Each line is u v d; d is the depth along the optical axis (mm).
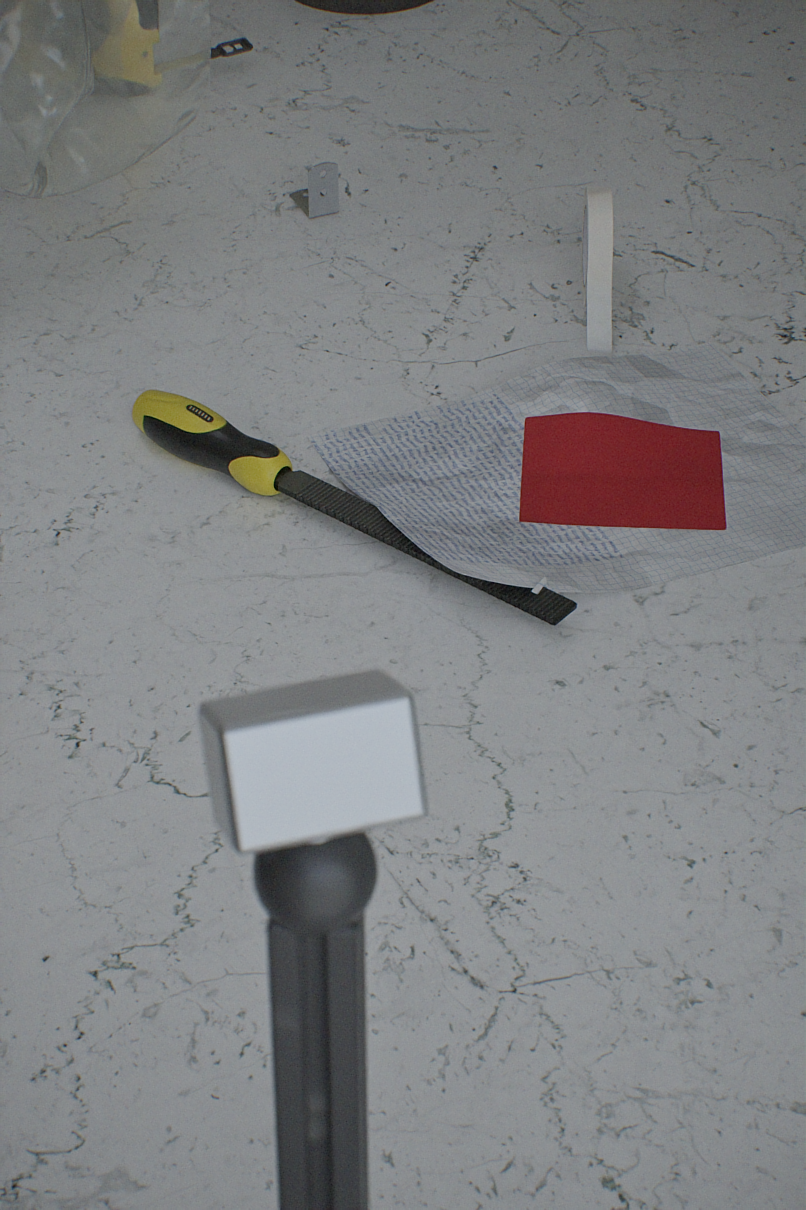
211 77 1947
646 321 1666
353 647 1396
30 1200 1098
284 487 1488
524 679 1374
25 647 1397
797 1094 1143
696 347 1639
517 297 1691
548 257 1732
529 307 1681
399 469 1531
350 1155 605
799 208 1784
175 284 1705
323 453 1544
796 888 1246
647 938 1219
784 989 1193
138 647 1397
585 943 1217
